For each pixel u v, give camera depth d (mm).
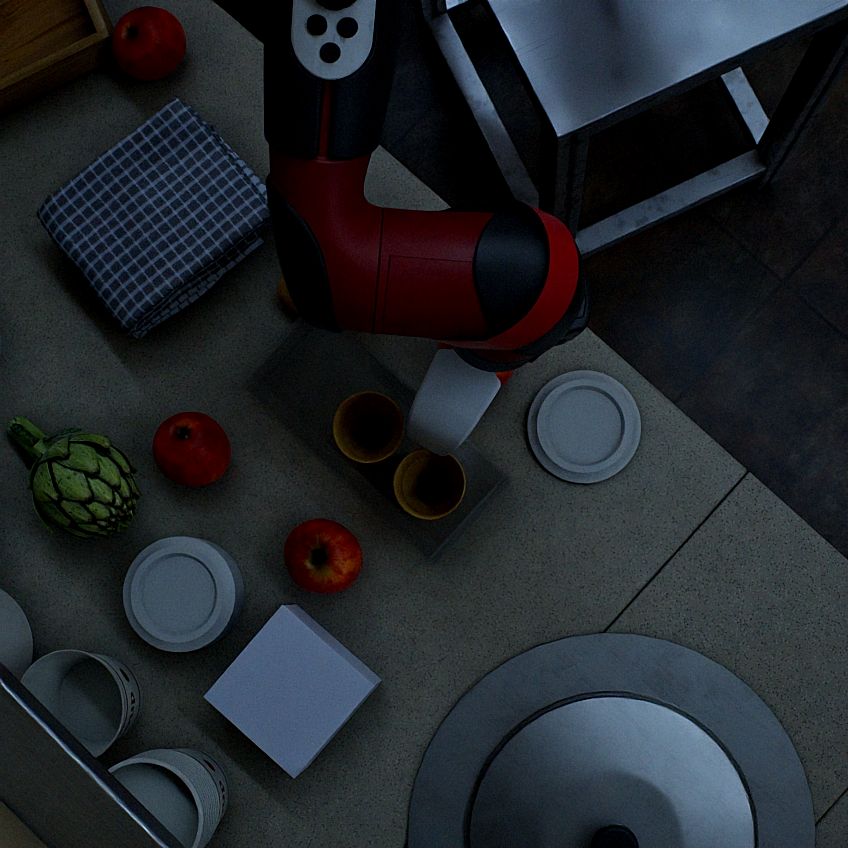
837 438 2079
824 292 2106
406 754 1184
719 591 1182
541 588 1193
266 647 1139
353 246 861
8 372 1249
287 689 1134
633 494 1197
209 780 1102
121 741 1202
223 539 1217
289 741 1129
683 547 1189
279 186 852
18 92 1249
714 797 1146
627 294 2127
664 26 1384
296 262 866
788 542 1183
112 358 1244
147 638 1171
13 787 665
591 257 2138
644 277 2128
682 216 2136
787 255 2117
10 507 1234
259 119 1261
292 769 1126
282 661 1137
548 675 1180
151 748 1200
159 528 1222
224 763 1194
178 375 1238
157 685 1206
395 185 1245
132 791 1076
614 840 1107
